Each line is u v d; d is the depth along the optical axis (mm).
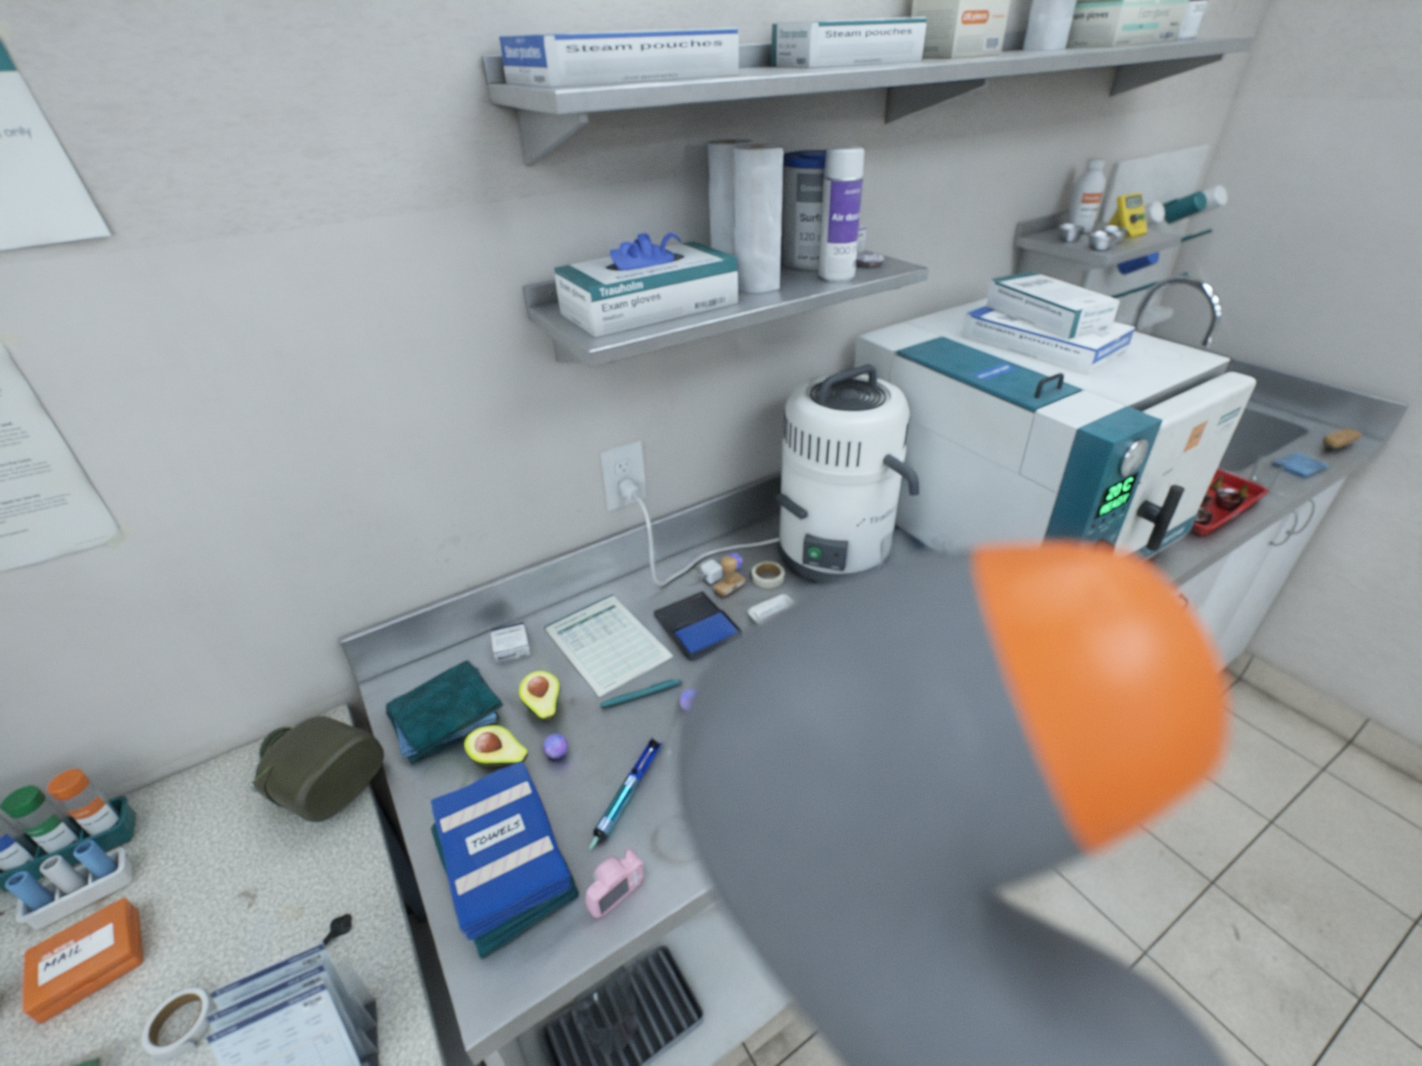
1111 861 1825
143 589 966
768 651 274
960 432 1281
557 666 1229
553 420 1191
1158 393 1181
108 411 852
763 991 1485
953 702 235
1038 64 1097
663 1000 1473
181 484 930
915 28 1049
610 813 971
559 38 771
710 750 269
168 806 1066
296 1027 727
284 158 829
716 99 841
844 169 1027
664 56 841
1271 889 1761
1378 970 1614
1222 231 1952
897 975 251
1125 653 234
